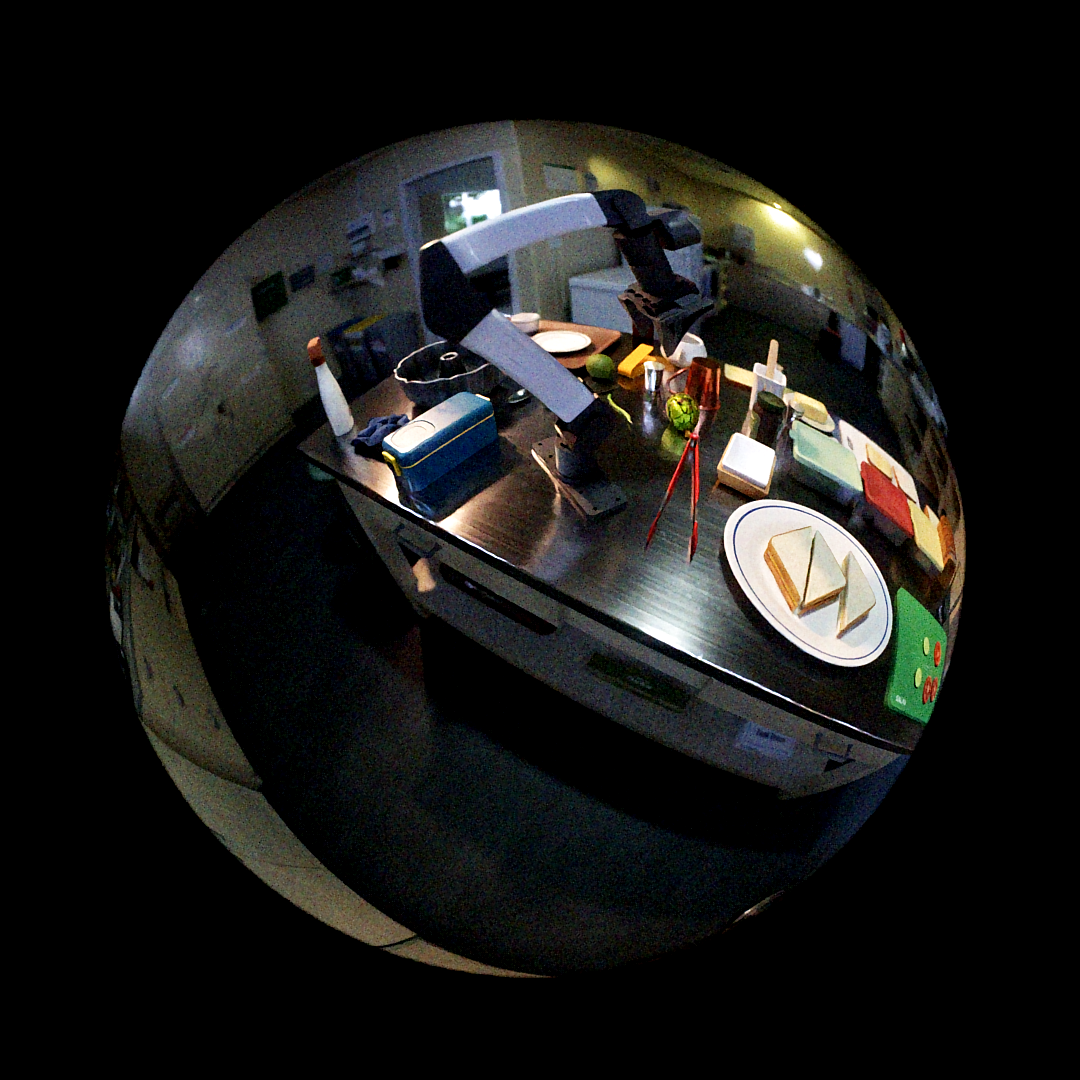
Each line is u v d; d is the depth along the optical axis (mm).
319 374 678
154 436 1445
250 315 1672
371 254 2105
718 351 2955
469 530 572
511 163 1074
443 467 647
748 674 392
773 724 481
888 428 2288
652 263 343
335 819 954
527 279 1895
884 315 1808
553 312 2178
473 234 270
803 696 354
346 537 1837
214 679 1317
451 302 319
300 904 239
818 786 614
